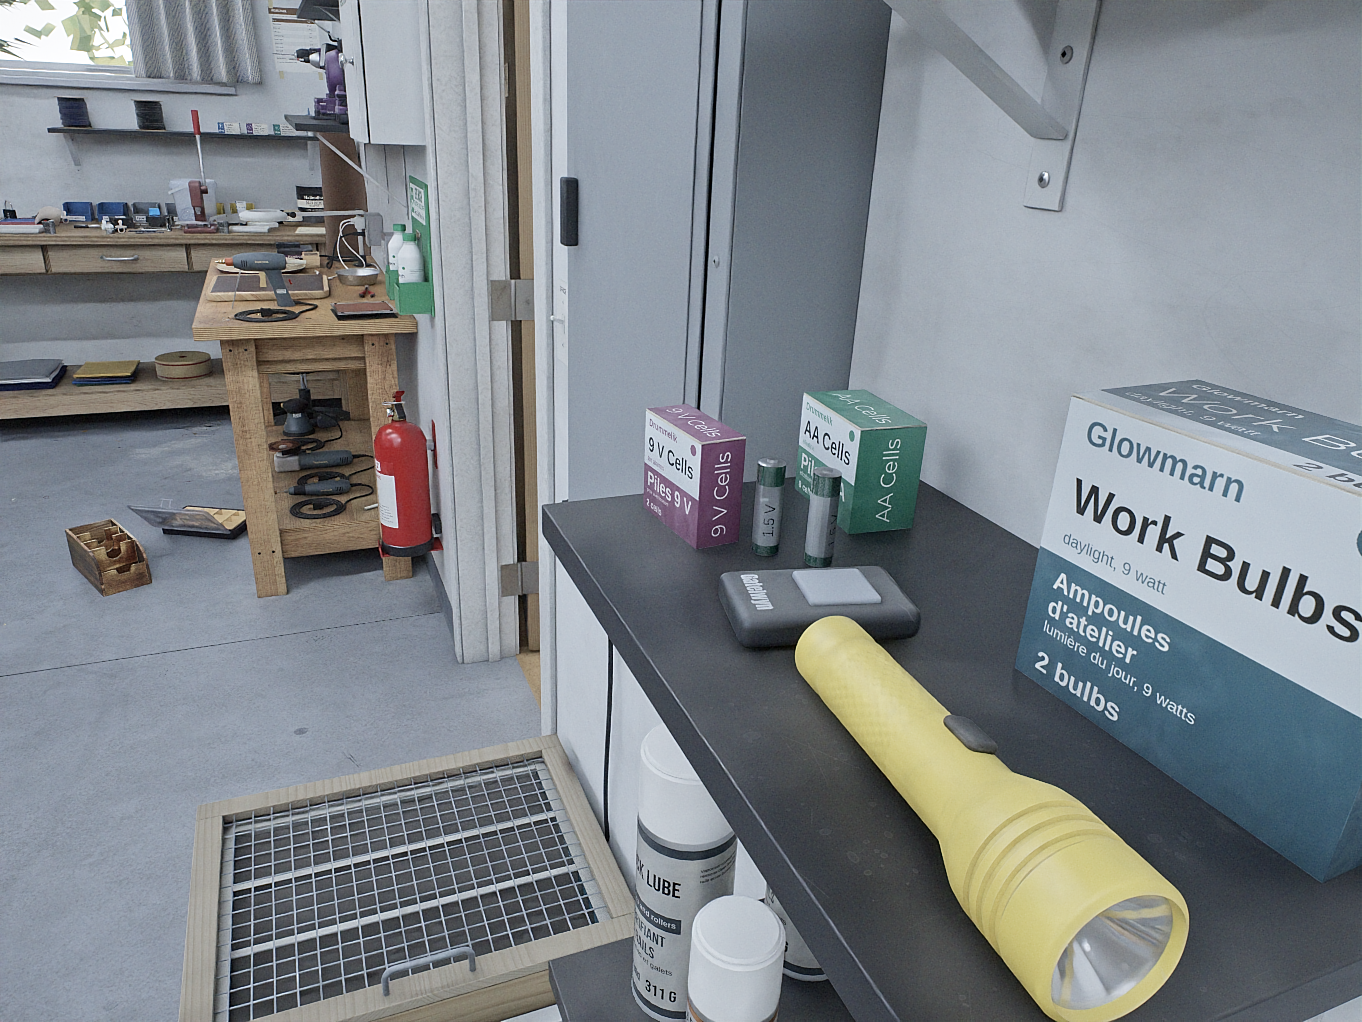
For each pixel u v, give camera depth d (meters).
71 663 2.619
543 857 1.357
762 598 0.401
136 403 4.333
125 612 2.886
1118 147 0.433
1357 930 0.270
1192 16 0.392
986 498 0.544
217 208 4.659
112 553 3.085
